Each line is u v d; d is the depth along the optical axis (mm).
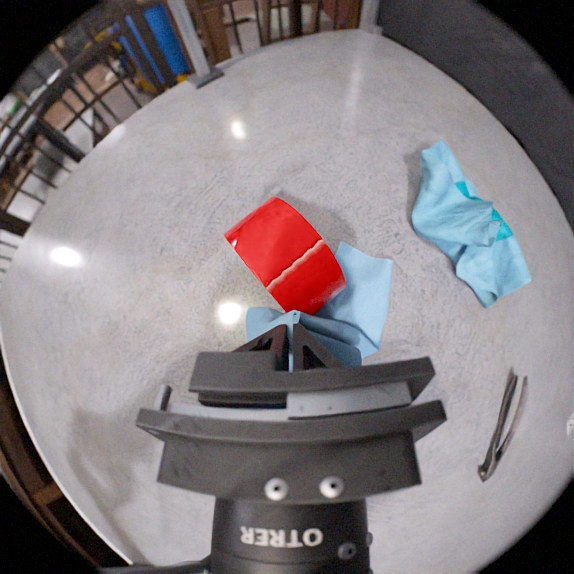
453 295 227
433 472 194
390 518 185
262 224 147
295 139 265
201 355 81
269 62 302
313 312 168
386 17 269
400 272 234
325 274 149
